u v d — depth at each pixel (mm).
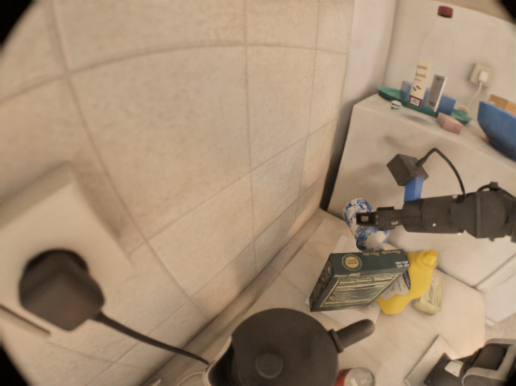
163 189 163
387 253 280
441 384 202
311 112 320
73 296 65
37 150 72
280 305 398
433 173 357
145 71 107
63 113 78
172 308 239
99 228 91
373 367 281
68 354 117
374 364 285
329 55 285
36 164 74
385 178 446
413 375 245
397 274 275
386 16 482
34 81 57
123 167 125
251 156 245
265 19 158
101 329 149
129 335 113
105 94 94
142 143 130
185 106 146
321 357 154
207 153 187
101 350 154
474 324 296
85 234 83
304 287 430
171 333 261
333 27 256
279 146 286
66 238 74
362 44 403
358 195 524
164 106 131
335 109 402
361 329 184
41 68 57
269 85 211
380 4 398
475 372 143
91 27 67
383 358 291
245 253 347
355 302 353
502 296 720
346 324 357
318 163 452
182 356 303
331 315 375
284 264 479
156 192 158
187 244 217
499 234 144
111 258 102
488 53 406
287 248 516
